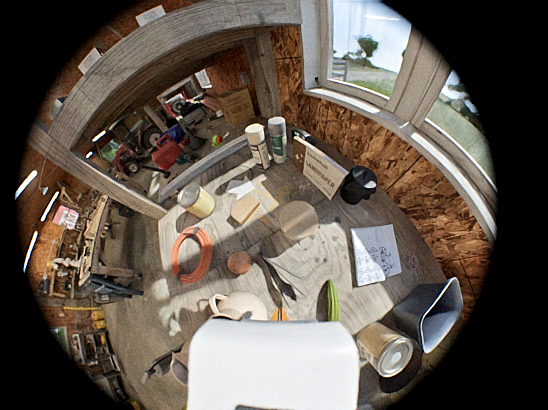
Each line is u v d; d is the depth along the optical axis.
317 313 0.254
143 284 1.450
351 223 0.342
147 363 0.697
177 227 0.512
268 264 0.358
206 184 0.585
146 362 0.705
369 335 0.149
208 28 0.113
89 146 2.364
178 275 0.379
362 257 0.275
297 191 0.445
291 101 0.526
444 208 0.127
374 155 0.323
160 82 0.552
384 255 0.258
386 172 0.308
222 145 0.720
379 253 0.261
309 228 0.298
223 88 1.143
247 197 0.452
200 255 0.423
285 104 0.582
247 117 0.791
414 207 0.239
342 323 0.217
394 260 0.235
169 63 0.214
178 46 0.127
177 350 0.679
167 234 0.510
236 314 0.192
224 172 0.590
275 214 0.427
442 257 0.138
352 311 0.225
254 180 0.518
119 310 1.259
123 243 2.076
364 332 0.170
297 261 0.340
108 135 4.145
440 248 0.148
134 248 1.878
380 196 0.346
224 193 0.527
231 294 0.265
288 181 0.475
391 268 0.230
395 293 0.195
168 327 1.055
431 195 0.164
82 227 1.830
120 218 2.650
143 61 0.111
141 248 1.818
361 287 0.249
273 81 0.476
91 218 1.377
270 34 0.247
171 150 0.712
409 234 0.251
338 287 0.272
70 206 1.602
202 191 0.425
